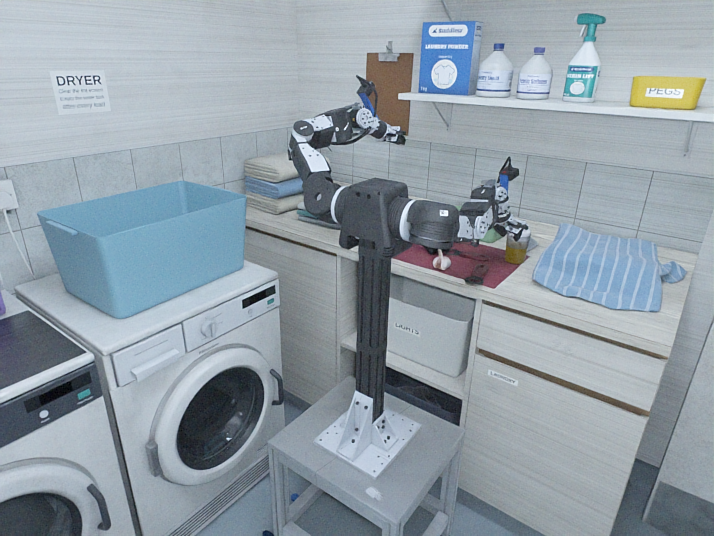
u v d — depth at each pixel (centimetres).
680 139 145.8
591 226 168.7
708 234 148.8
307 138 130.0
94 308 136.3
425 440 142.6
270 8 206.6
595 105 138.0
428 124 195.4
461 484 171.2
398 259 159.5
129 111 169.7
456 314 197.2
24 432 107.6
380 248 111.8
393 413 151.7
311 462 134.2
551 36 158.6
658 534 167.5
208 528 167.0
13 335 122.6
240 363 151.9
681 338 162.3
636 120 151.2
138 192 160.3
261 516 171.7
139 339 125.1
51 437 113.4
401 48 192.5
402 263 156.7
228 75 198.4
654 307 129.5
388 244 110.7
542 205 176.9
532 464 150.1
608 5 146.6
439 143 194.5
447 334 161.5
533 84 150.8
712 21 133.3
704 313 155.9
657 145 149.9
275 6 208.4
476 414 157.6
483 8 168.9
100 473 126.6
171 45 175.8
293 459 135.8
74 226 145.5
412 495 124.6
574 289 136.1
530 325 136.1
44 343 119.4
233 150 209.7
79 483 117.4
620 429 129.3
